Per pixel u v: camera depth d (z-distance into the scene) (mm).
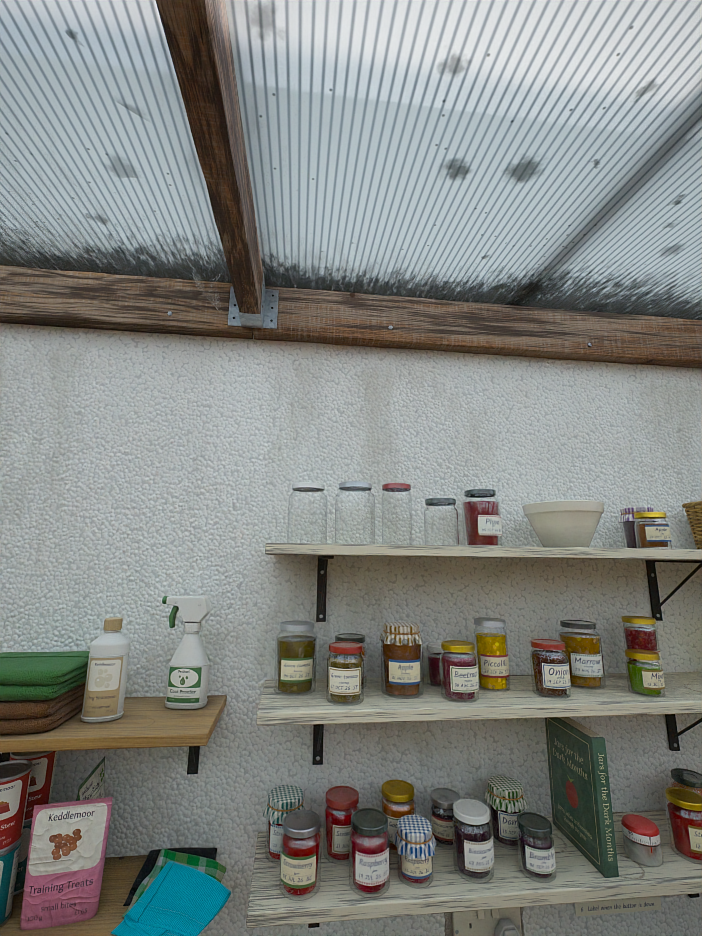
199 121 540
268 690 884
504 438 1154
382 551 840
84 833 738
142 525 1006
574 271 1039
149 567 989
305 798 929
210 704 887
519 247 955
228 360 1113
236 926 869
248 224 768
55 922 704
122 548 991
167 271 1067
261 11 527
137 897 755
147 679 942
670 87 607
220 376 1102
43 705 742
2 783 722
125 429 1047
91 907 721
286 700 823
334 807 830
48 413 1035
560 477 1149
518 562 1088
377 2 516
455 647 843
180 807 900
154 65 591
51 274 1059
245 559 1016
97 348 1081
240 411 1089
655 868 808
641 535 971
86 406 1048
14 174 781
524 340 1169
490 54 569
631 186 781
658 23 531
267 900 722
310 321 1110
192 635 892
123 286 1073
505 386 1186
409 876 756
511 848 859
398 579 1046
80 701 834
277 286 1124
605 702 835
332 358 1146
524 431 1165
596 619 1080
